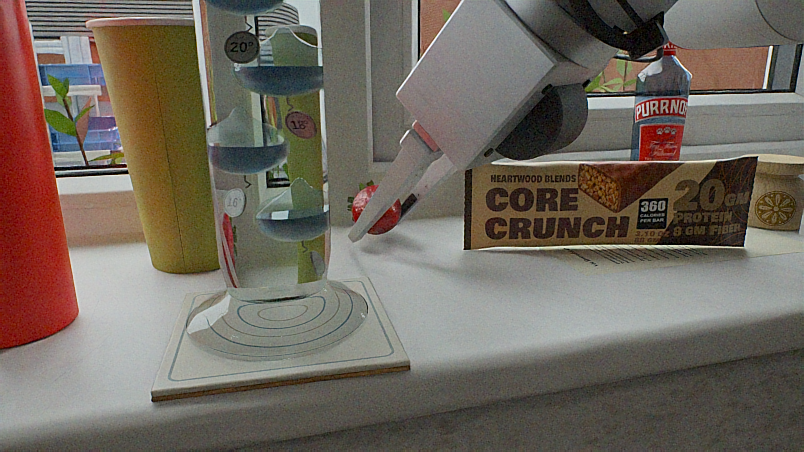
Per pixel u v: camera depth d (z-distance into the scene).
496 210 0.363
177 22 0.288
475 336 0.256
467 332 0.260
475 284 0.318
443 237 0.407
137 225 0.406
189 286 0.319
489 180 0.361
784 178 0.414
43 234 0.251
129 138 0.315
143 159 0.315
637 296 0.299
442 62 0.292
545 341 0.251
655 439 0.323
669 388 0.316
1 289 0.241
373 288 0.301
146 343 0.252
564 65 0.265
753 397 0.337
